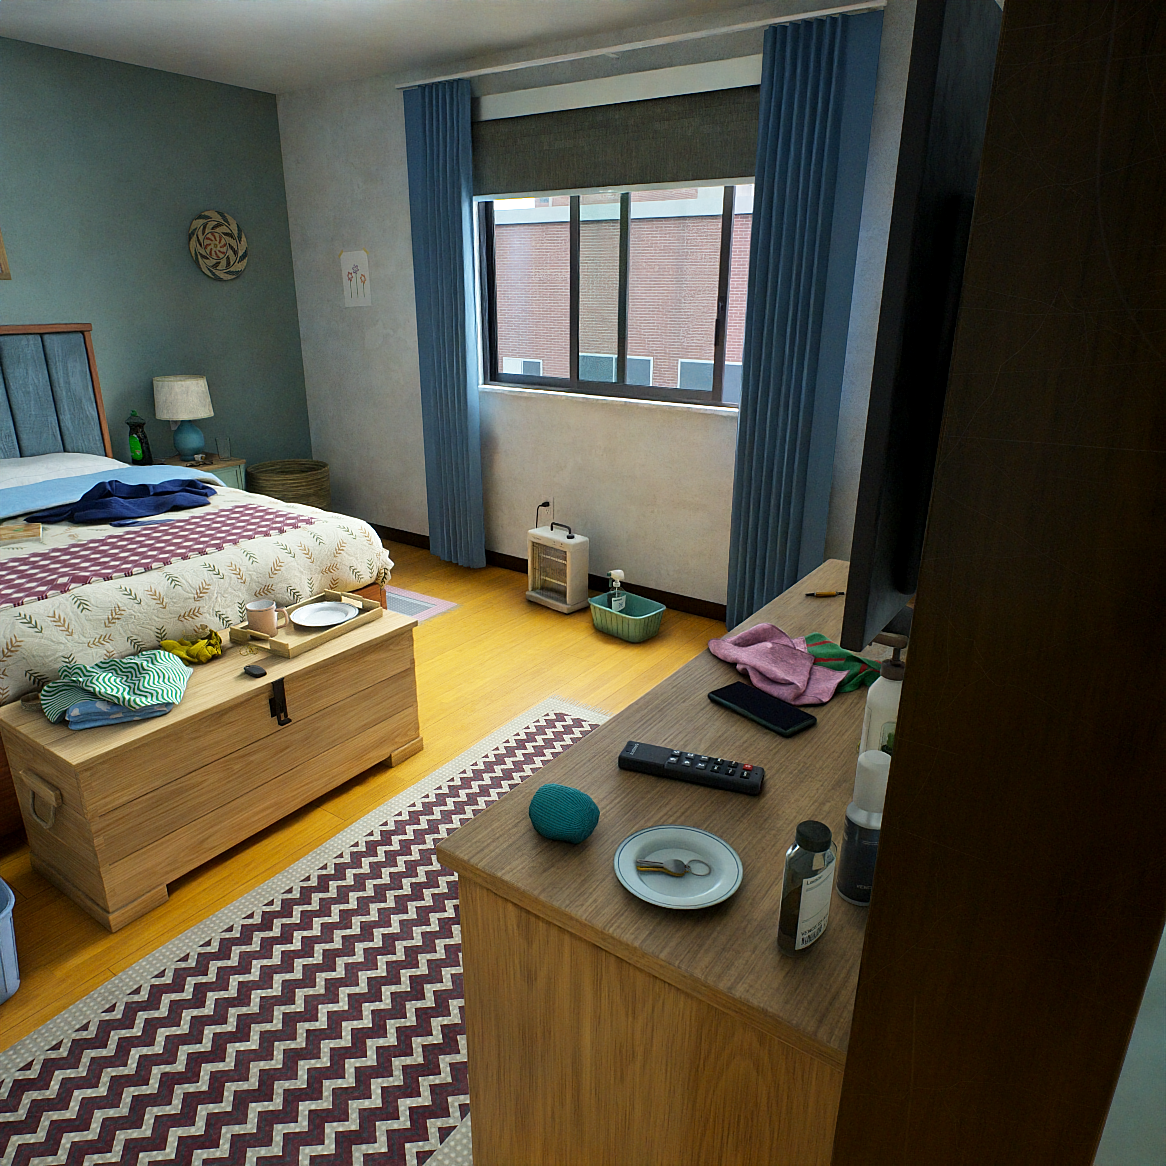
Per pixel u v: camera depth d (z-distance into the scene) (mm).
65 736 1908
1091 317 374
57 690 2024
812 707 1282
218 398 4600
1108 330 371
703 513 3718
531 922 921
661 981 829
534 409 4100
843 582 1825
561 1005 931
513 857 942
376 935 1954
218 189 4370
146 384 4264
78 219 3860
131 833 1953
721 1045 806
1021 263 383
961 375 410
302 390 5033
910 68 640
